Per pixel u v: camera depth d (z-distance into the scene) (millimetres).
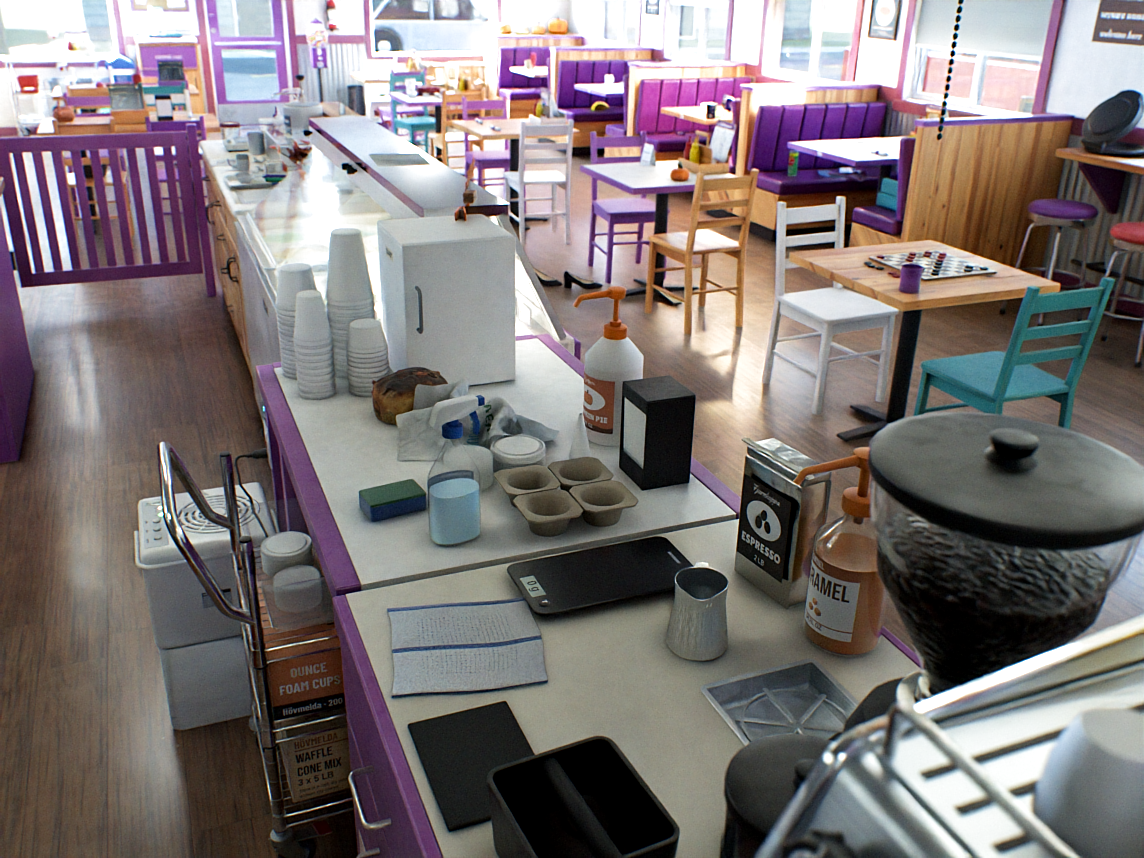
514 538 1857
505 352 2521
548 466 2019
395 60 11883
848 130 8008
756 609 1665
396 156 3400
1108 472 789
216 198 5269
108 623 3148
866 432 4481
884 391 4887
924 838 506
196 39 11463
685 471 2057
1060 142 6510
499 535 1866
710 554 1819
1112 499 749
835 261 4342
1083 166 6035
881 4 7979
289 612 2261
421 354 2441
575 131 7672
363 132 3872
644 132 6790
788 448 1658
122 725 2731
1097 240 6448
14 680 2892
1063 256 6703
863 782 543
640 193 5741
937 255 4421
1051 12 6523
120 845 2361
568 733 1386
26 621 3150
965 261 4337
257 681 2080
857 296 4896
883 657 1554
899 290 3947
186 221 6038
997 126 6277
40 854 2333
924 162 6176
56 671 2932
